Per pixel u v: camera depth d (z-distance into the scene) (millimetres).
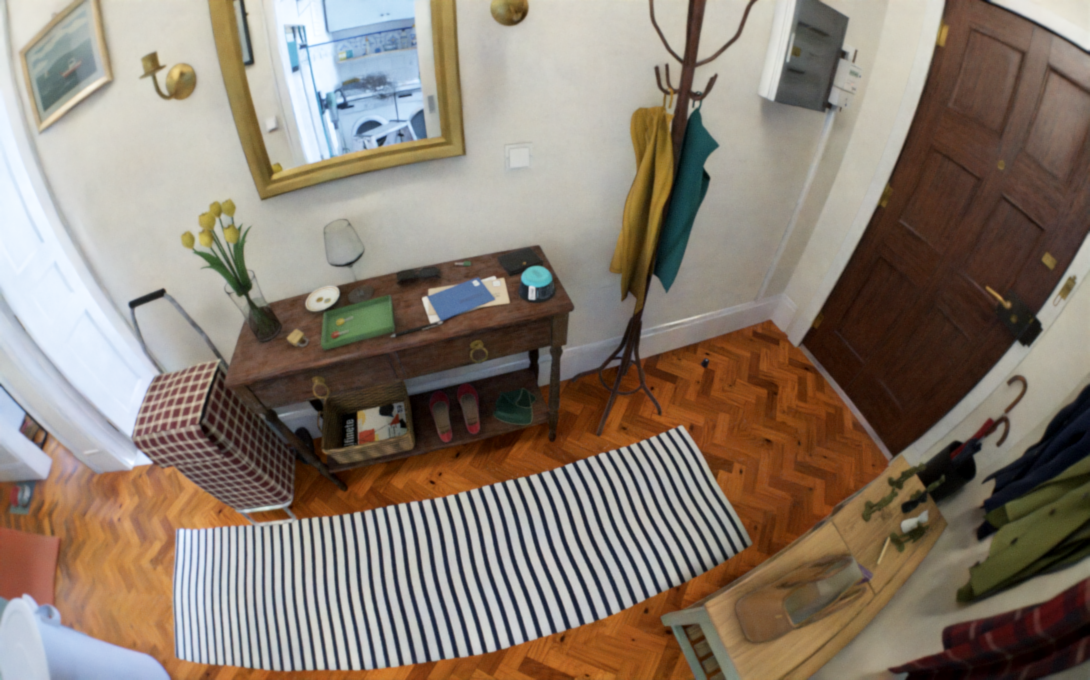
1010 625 139
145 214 623
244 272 735
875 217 1344
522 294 1010
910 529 752
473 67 781
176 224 695
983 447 898
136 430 661
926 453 1202
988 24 472
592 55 847
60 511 733
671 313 1765
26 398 561
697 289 1707
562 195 1132
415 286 1036
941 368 1129
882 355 1445
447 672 882
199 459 781
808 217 1632
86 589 552
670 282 1143
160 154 559
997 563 290
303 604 955
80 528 752
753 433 1597
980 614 271
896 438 1385
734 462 1493
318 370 851
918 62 844
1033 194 579
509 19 712
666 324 1805
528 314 968
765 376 1845
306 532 1161
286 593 969
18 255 466
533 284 974
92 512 854
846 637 594
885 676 350
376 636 929
